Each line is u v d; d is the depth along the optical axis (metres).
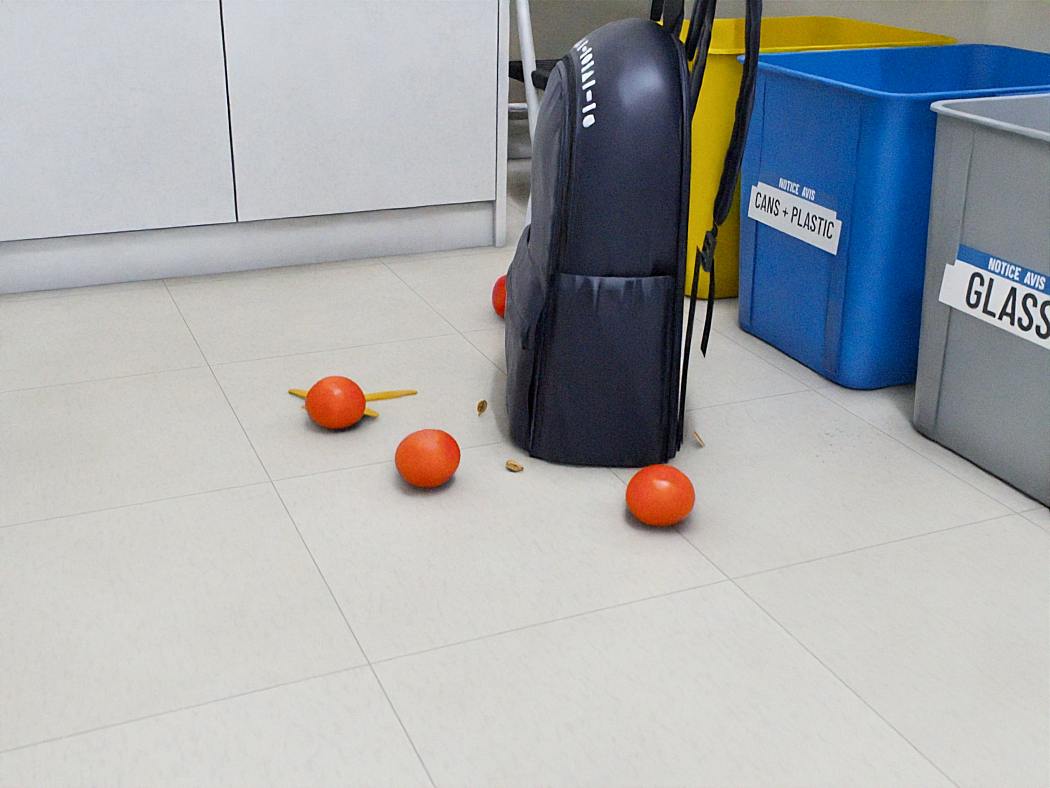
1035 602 0.971
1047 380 1.084
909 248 1.289
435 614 0.933
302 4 1.592
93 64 1.517
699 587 0.978
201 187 1.627
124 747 0.787
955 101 1.170
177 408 1.273
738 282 1.637
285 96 1.628
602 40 1.119
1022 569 1.017
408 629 0.914
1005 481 1.158
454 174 1.768
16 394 1.296
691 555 1.023
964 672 0.883
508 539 1.040
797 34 1.840
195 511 1.072
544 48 2.352
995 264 1.112
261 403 1.289
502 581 0.979
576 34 2.368
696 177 1.563
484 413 1.280
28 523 1.047
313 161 1.676
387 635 0.907
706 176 1.555
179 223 1.633
